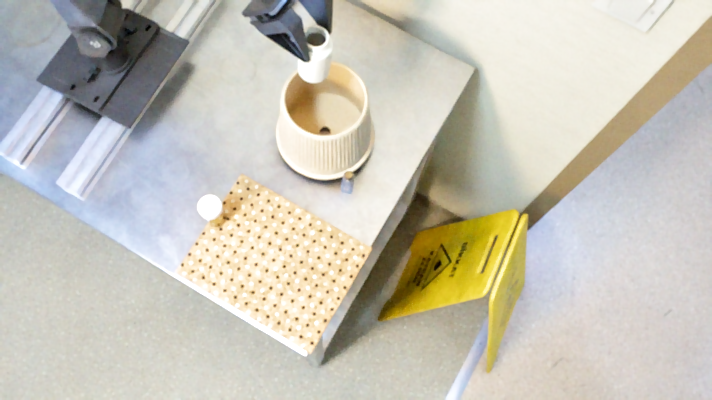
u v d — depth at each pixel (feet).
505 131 4.432
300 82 3.386
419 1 3.700
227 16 3.902
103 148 3.474
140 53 3.613
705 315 6.264
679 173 6.715
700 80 7.064
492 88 4.066
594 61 3.352
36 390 5.854
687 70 3.049
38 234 6.297
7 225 6.315
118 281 6.182
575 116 3.853
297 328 3.330
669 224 6.539
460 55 3.943
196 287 3.394
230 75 3.781
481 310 6.209
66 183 3.415
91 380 5.896
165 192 3.548
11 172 3.555
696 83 7.051
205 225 3.498
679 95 6.998
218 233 3.471
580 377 6.046
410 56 3.858
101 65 3.473
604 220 6.530
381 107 3.749
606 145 3.927
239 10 3.918
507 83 3.934
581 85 3.576
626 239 6.476
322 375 5.976
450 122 4.736
